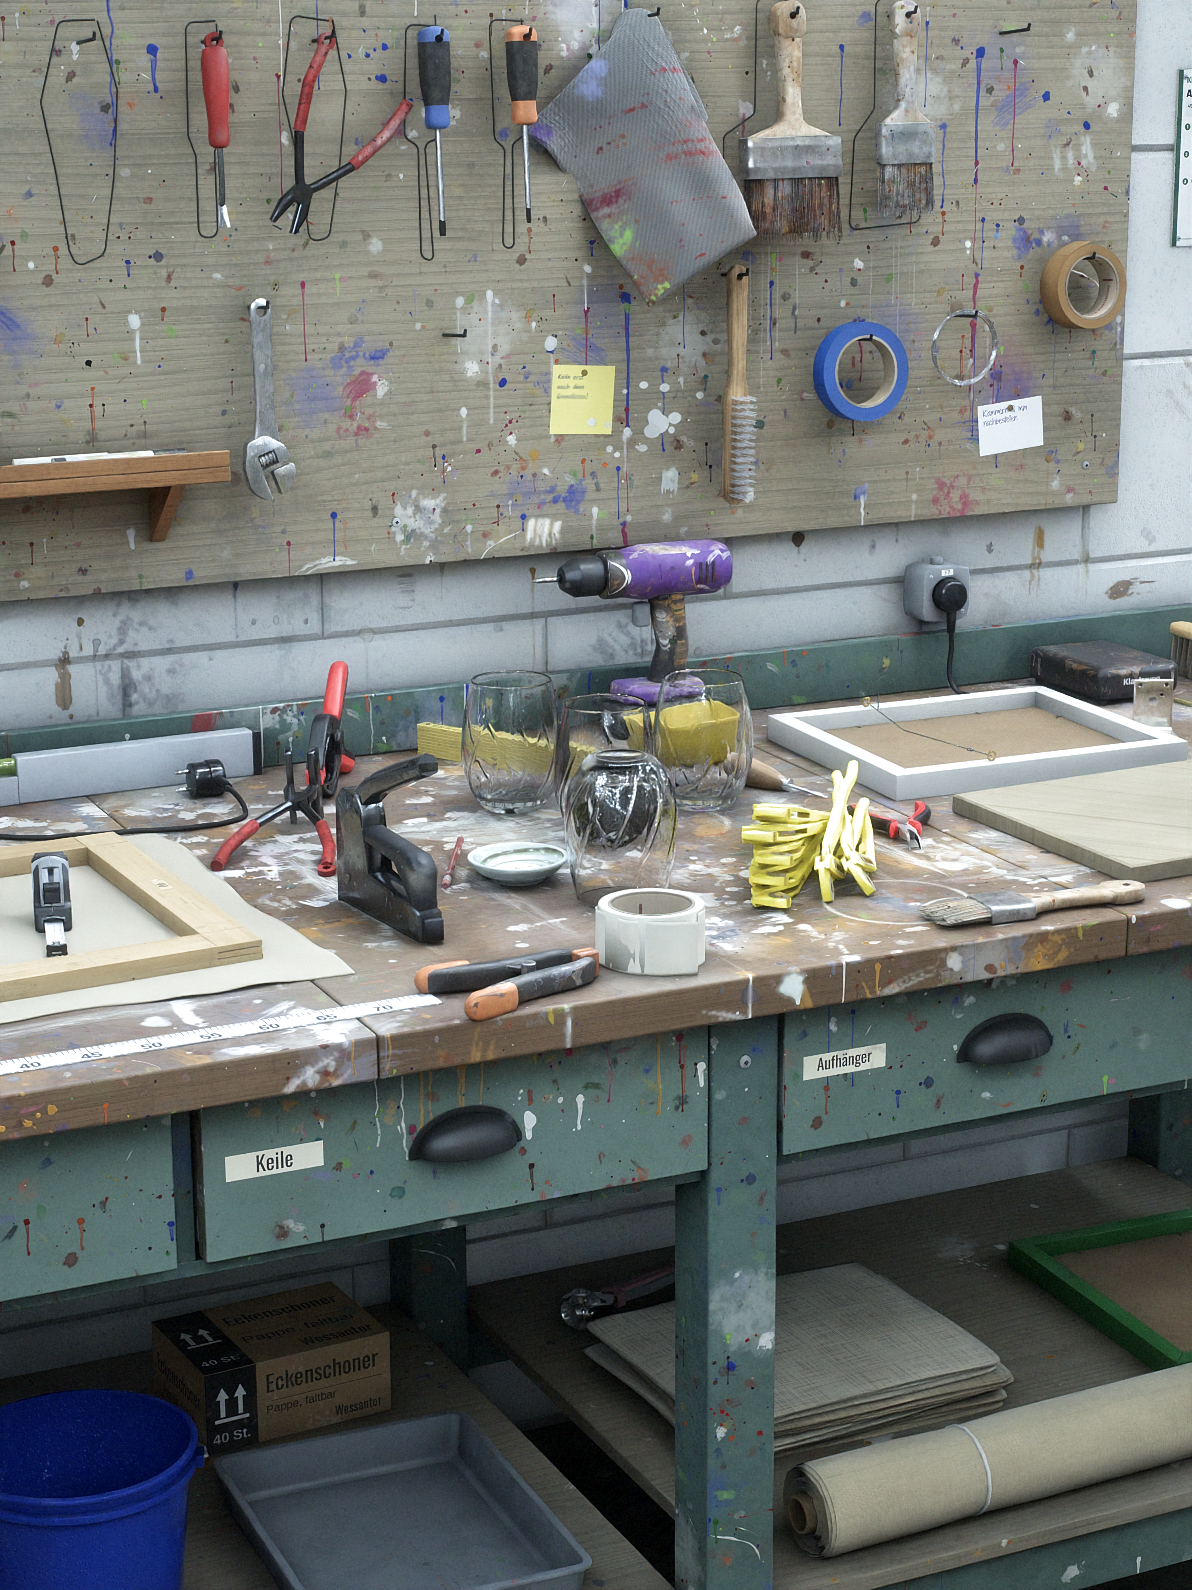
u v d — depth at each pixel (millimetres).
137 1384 3254
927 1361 3184
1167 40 3592
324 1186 2495
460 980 2521
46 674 3171
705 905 2767
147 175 3060
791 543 3527
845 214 3418
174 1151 2448
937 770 3135
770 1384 2745
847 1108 2707
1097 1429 2986
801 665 3539
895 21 3340
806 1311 3304
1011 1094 2784
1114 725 3345
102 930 2693
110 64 3016
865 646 3571
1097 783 3115
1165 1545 3031
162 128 3055
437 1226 2572
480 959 2614
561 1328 3385
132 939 2670
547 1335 3368
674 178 3237
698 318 3368
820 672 3552
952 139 3456
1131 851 2866
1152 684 3405
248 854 2940
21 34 2972
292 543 3220
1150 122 3608
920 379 3511
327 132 3131
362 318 3195
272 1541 2820
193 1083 2365
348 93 3131
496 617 3386
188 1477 2691
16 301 3031
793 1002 2593
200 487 3161
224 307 3127
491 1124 2531
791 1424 3072
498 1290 3486
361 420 3222
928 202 3403
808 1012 2665
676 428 3388
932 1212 3704
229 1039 2416
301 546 3225
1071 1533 2953
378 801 2723
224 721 3240
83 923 2716
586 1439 3637
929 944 2649
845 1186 3777
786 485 3466
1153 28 3579
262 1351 3124
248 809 3105
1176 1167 3854
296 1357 3120
